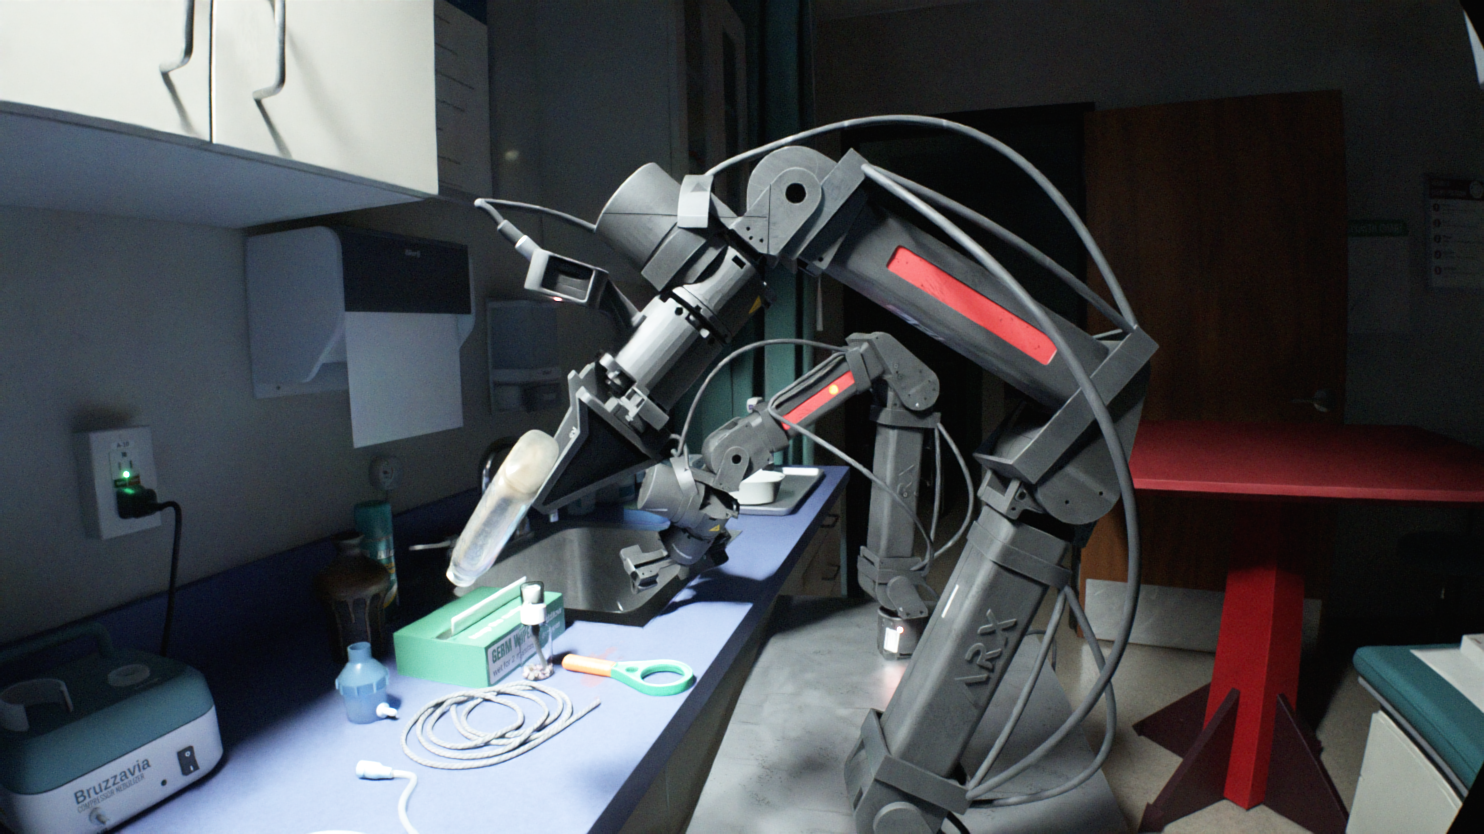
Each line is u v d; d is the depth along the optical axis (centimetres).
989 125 286.6
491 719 69.7
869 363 90.9
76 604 67.9
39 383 64.8
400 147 71.0
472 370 135.3
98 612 70.2
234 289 87.5
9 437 61.8
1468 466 132.0
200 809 53.2
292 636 89.9
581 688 76.1
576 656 80.6
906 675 51.5
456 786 58.5
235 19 52.1
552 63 153.8
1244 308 245.7
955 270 44.9
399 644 78.9
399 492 116.8
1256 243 241.5
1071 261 683.5
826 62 300.1
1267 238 239.5
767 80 204.8
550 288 43.5
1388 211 240.5
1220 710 173.2
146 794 51.5
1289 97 230.3
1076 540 46.0
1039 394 46.5
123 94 44.0
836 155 302.9
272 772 59.4
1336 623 259.5
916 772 47.2
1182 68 258.8
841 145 300.7
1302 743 160.9
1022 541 46.4
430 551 120.9
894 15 289.7
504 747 63.7
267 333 88.2
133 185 60.3
